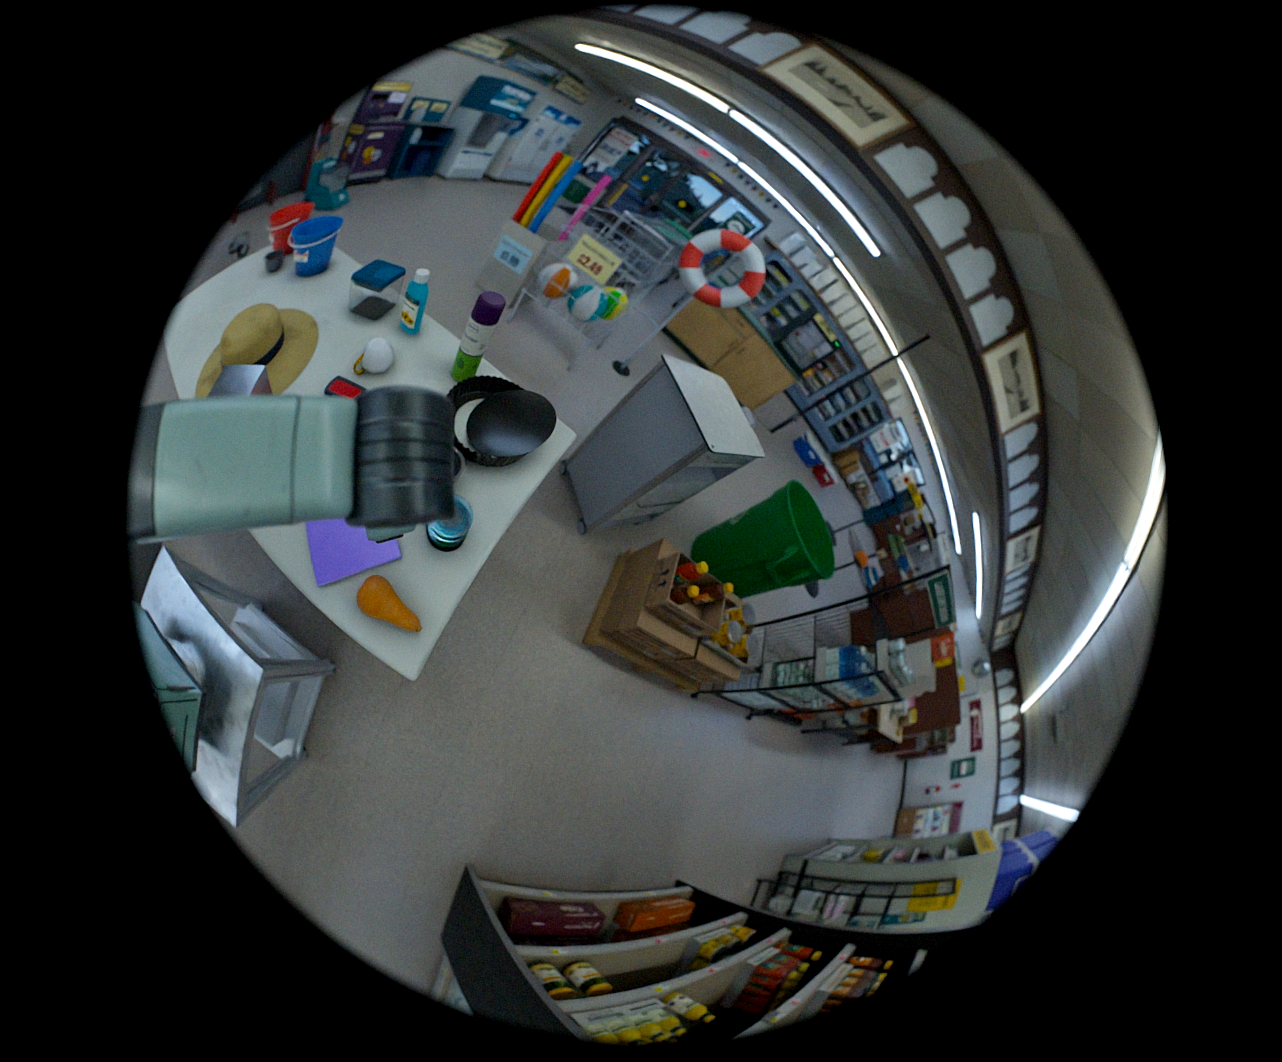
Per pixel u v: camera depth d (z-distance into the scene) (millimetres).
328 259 347
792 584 1652
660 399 1095
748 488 3044
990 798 2083
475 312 475
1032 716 2165
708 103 1242
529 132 1928
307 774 378
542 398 683
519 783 909
